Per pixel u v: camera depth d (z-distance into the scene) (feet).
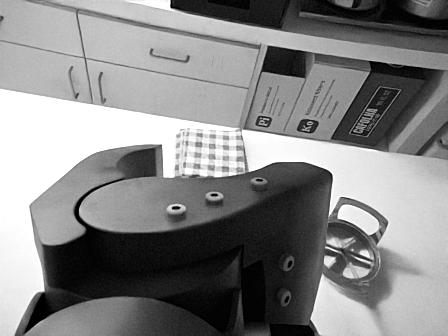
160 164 0.705
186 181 0.460
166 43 3.359
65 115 2.533
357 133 4.187
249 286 0.476
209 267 0.368
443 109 3.703
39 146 2.343
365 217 2.350
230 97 3.756
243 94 3.712
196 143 2.438
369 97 3.807
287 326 0.449
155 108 3.972
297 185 0.462
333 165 2.589
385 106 3.868
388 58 3.220
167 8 3.069
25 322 0.350
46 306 0.386
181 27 3.158
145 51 3.445
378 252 2.147
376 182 2.545
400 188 2.540
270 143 2.640
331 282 2.047
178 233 0.354
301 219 0.469
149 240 0.350
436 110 3.717
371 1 3.181
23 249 1.933
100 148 2.398
